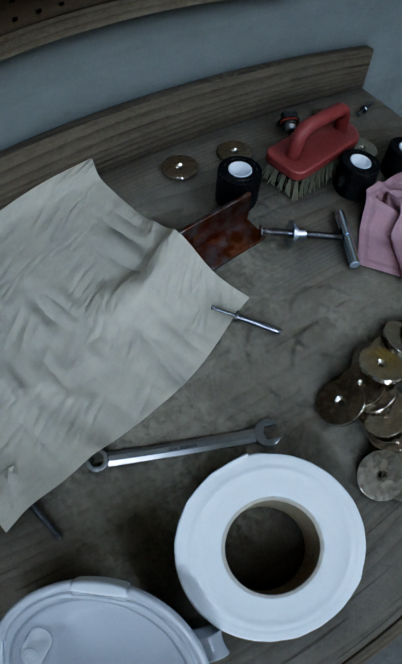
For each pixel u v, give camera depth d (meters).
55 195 0.564
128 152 0.593
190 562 0.319
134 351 0.463
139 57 0.498
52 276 0.506
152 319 0.479
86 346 0.464
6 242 0.530
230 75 0.582
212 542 0.328
